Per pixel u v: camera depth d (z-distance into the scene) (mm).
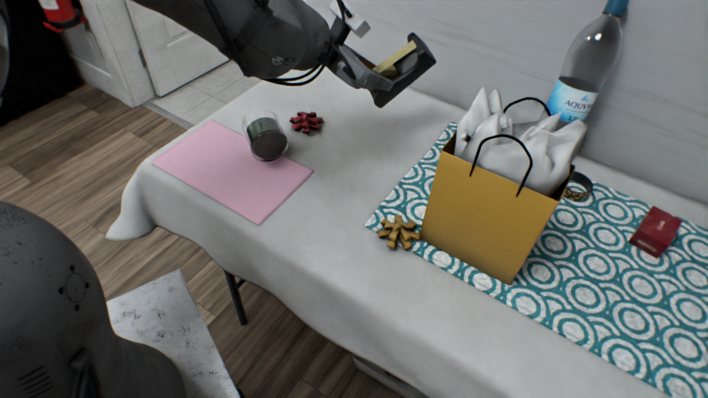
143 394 558
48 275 347
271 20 567
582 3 849
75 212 1763
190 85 2386
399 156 979
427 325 710
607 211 890
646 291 767
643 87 878
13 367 332
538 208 623
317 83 1156
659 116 894
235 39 555
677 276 791
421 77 1160
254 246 843
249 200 870
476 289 758
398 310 726
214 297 1538
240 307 1385
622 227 864
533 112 1043
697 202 926
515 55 984
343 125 1043
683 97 849
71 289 364
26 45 2022
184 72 2339
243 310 1414
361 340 830
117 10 1935
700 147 886
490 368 669
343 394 1339
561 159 582
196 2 515
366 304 741
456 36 1035
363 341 828
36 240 352
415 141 1016
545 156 575
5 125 2096
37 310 334
